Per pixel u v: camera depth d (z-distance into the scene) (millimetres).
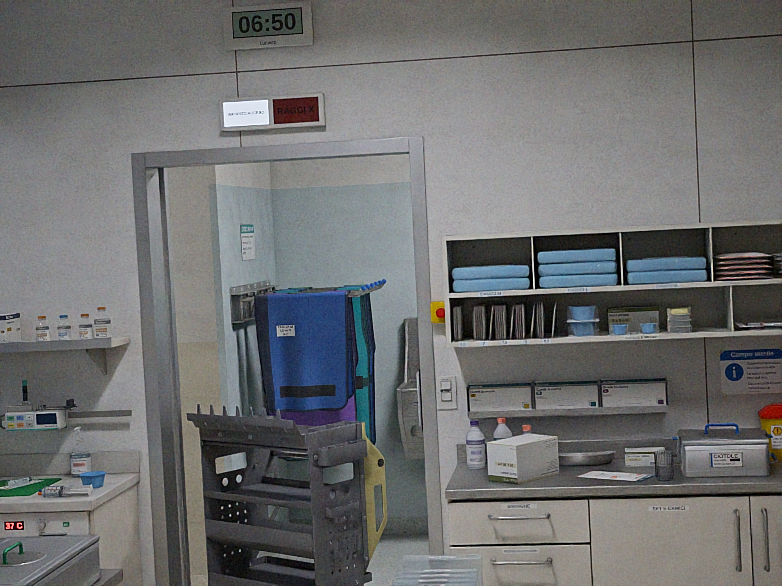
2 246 5682
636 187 5342
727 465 4912
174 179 7074
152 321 5610
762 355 5312
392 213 8248
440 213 5444
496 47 5383
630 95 5327
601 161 5354
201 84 5541
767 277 5047
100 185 5616
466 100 5409
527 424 5442
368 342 7727
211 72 5534
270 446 5751
